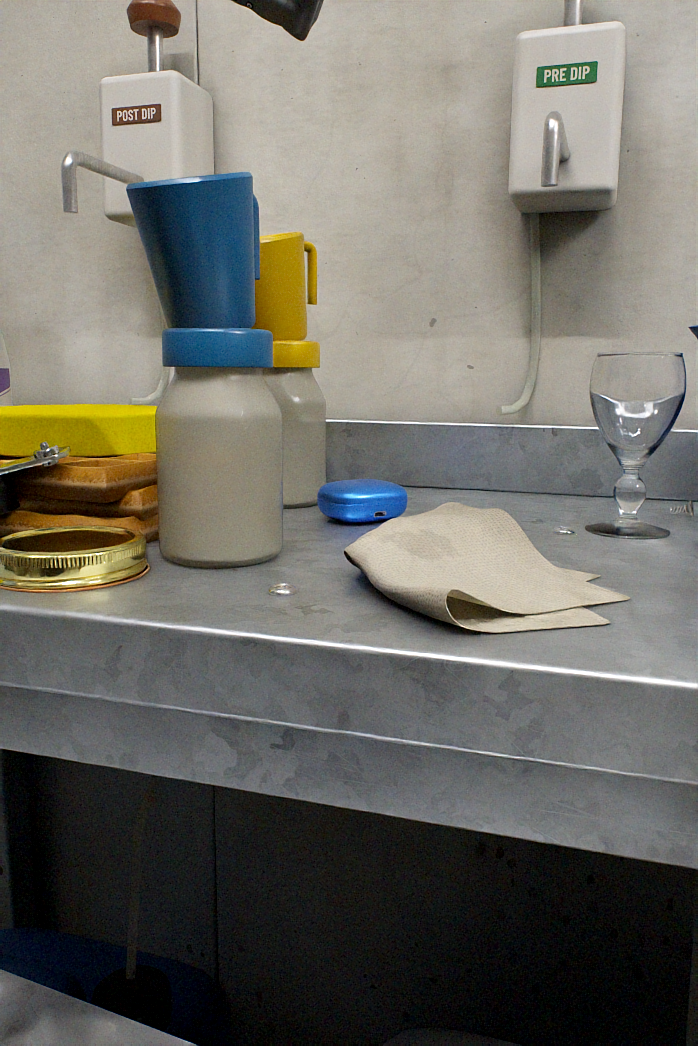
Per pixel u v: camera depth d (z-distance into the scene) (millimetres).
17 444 548
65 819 970
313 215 760
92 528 464
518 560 433
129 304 832
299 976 907
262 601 384
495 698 311
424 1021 869
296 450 786
